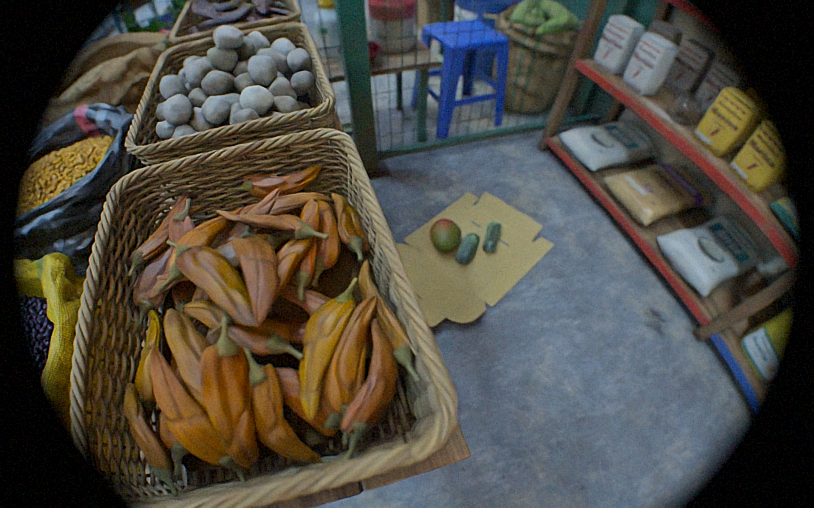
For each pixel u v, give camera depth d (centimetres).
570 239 125.8
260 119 35.6
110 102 57.2
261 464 25.4
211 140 35.6
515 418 89.4
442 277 114.6
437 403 21.1
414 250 121.7
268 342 23.2
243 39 45.4
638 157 132.0
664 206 111.3
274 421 21.3
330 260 28.8
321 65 43.1
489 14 161.0
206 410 21.4
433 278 113.6
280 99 40.9
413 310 22.4
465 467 82.3
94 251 25.2
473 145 158.9
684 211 121.7
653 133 135.9
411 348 24.2
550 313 108.0
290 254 26.2
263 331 24.2
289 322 27.1
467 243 118.2
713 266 96.4
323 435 24.1
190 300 29.6
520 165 150.5
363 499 77.9
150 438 19.8
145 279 27.8
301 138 34.0
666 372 95.4
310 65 47.4
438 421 18.5
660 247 108.1
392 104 180.0
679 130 90.8
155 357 21.5
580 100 167.1
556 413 89.8
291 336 25.6
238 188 35.1
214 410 20.1
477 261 119.6
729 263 97.0
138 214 32.5
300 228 26.6
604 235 127.0
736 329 92.6
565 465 81.8
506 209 129.0
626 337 102.6
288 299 26.7
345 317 24.3
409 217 132.2
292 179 35.5
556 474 80.6
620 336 102.9
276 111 41.0
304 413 22.4
